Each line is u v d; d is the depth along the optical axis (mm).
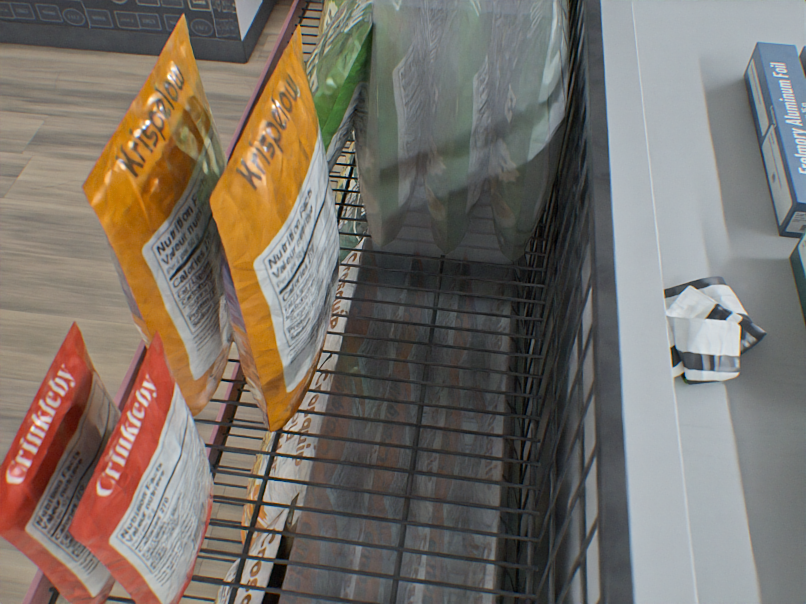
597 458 460
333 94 749
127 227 562
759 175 920
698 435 689
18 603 1715
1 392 2077
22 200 2571
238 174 546
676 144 958
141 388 542
